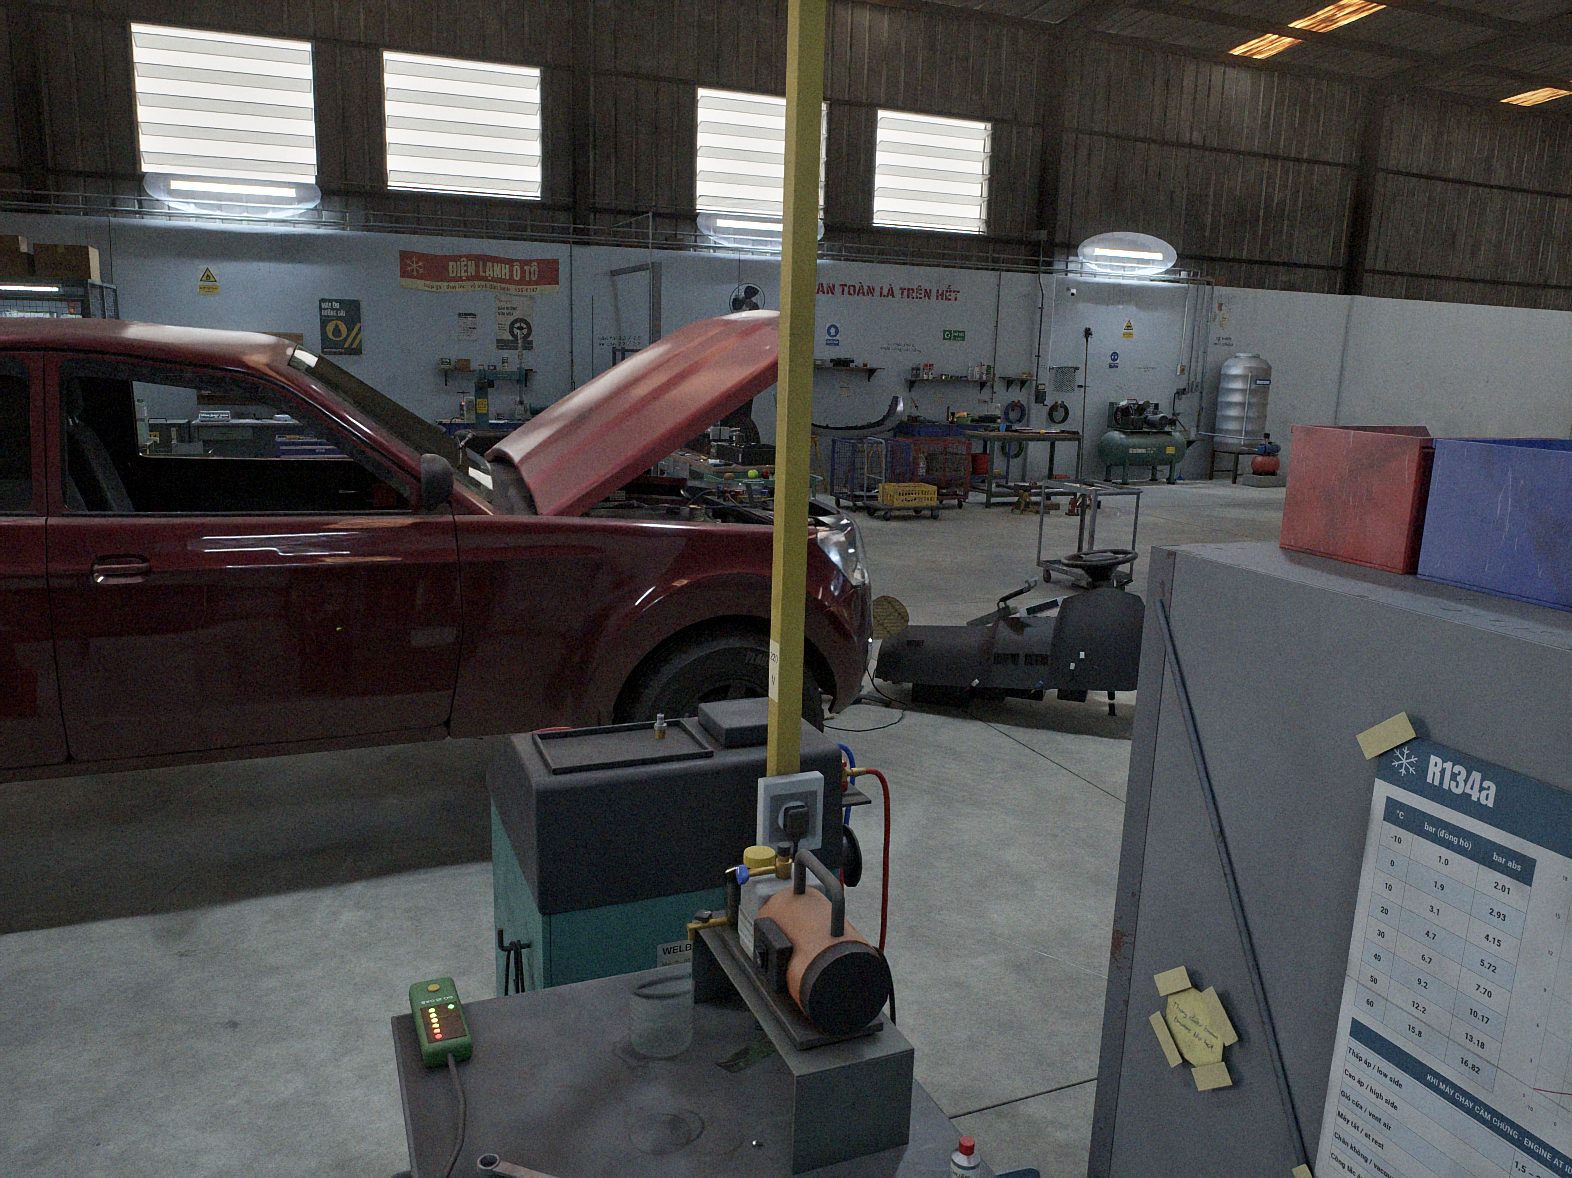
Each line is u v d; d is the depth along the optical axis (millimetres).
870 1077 1297
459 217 12586
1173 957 1106
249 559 3394
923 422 14653
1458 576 940
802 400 1622
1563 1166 748
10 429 3418
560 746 1995
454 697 3746
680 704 4029
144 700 3341
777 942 1314
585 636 3873
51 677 3231
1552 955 749
